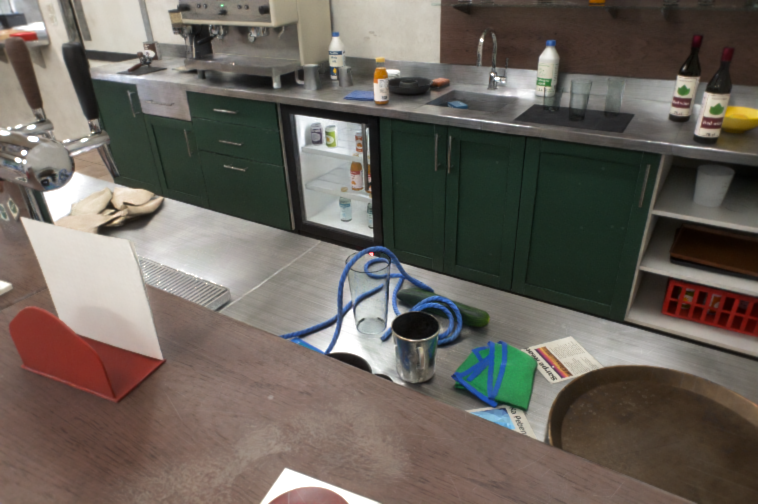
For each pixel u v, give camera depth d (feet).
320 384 1.908
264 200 10.469
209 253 4.288
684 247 7.445
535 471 1.563
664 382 2.846
